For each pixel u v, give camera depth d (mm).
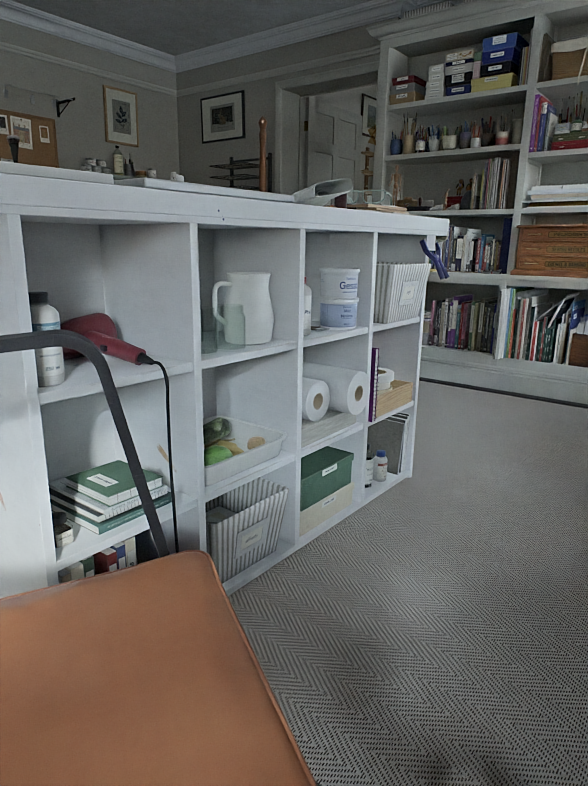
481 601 1370
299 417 1464
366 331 1670
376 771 924
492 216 3624
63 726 384
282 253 1382
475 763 941
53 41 4141
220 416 1615
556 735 997
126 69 4637
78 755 362
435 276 3549
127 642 461
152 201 994
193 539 1256
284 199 1287
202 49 4659
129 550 1138
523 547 1619
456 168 3730
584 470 2186
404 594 1393
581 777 918
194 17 4024
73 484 1158
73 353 1132
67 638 469
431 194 3867
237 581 1384
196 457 1194
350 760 943
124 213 955
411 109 3609
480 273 3407
